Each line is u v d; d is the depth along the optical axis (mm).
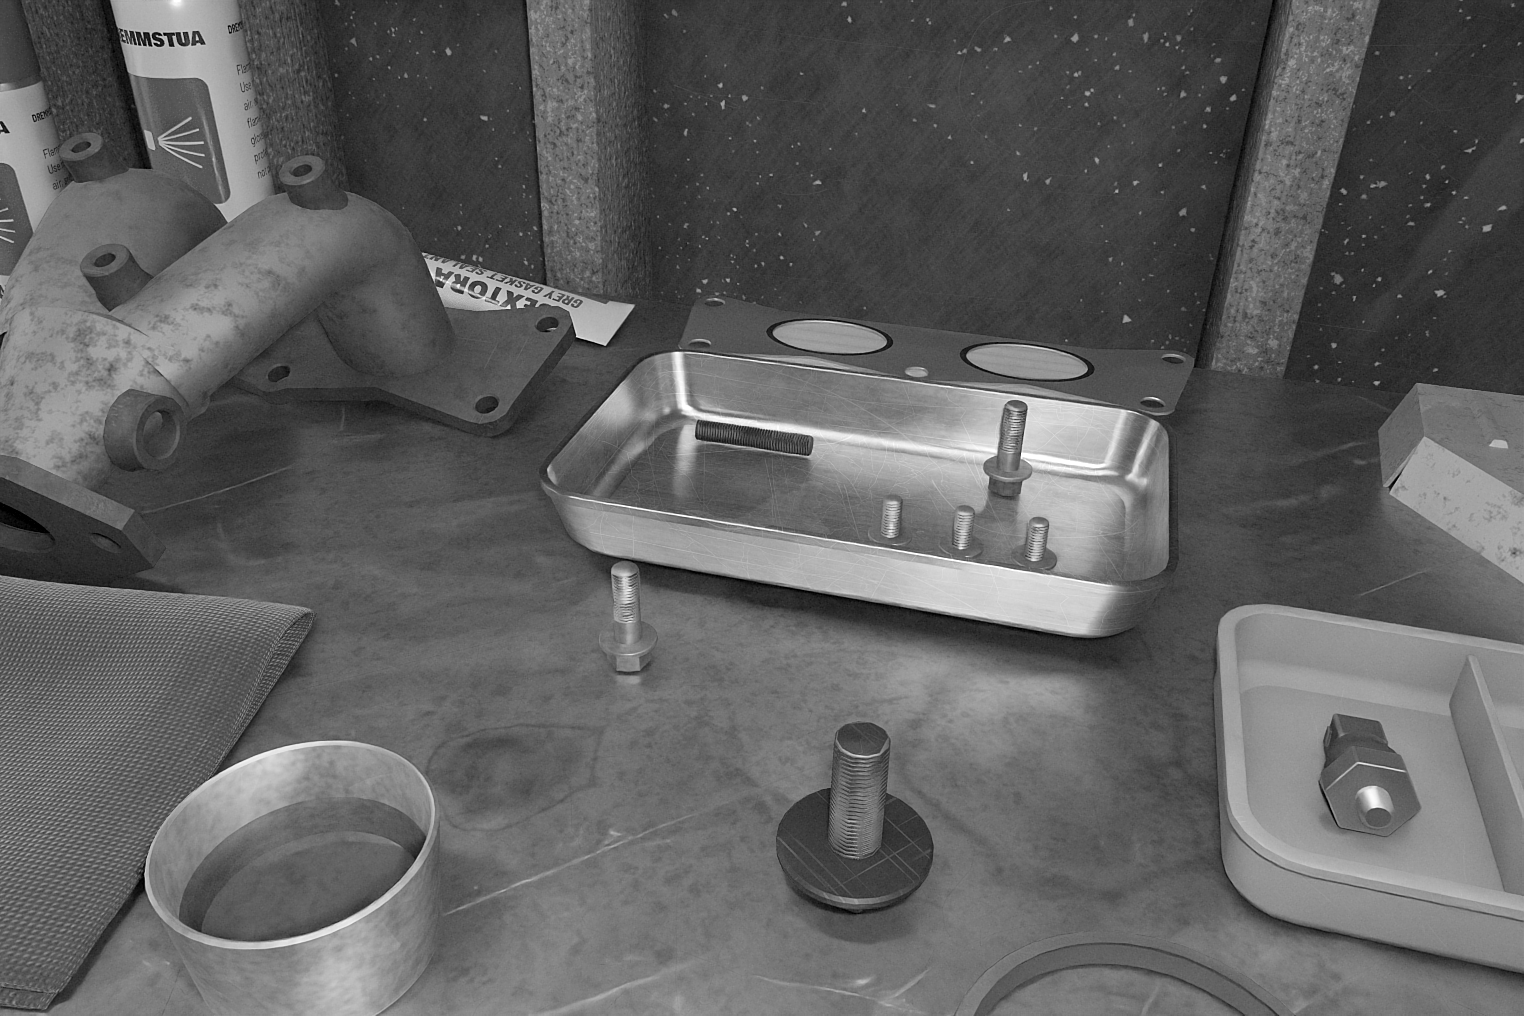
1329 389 657
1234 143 716
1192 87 707
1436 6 655
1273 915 349
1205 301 766
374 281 558
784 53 760
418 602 477
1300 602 487
